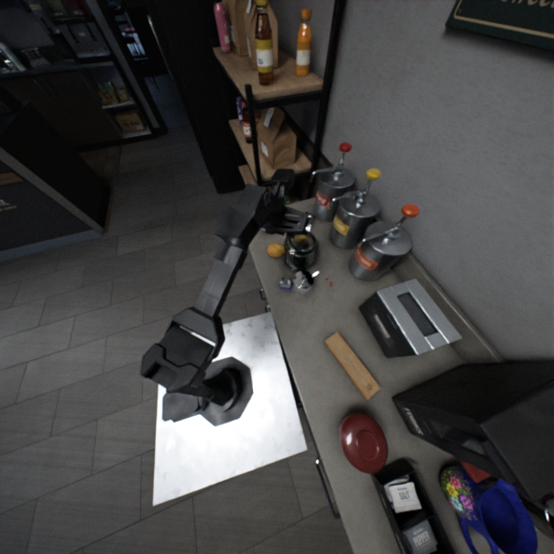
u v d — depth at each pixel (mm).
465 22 361
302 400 527
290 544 971
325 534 986
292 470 1109
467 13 355
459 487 384
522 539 333
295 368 568
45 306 1662
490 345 498
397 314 488
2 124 1454
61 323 1581
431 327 481
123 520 1023
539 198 350
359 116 689
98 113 2646
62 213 1725
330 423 500
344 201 656
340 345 581
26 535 1001
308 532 990
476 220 451
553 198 335
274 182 393
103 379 1366
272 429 573
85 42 2237
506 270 426
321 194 767
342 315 647
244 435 567
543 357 411
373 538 401
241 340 706
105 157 2888
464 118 415
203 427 578
